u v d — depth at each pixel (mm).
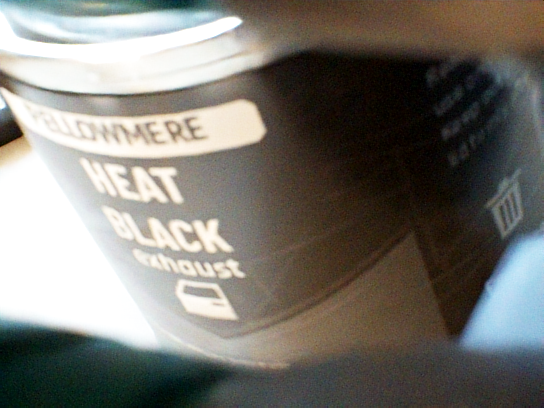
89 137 125
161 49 110
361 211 130
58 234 213
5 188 227
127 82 116
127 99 117
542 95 61
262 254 134
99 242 152
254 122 118
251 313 144
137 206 133
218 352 155
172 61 111
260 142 120
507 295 59
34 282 206
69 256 208
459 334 152
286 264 135
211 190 126
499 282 60
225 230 131
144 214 133
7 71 125
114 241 145
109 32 120
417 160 128
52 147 133
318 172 125
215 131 119
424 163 129
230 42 110
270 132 119
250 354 152
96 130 123
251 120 118
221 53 110
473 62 126
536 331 57
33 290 205
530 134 143
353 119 121
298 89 116
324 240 132
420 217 134
